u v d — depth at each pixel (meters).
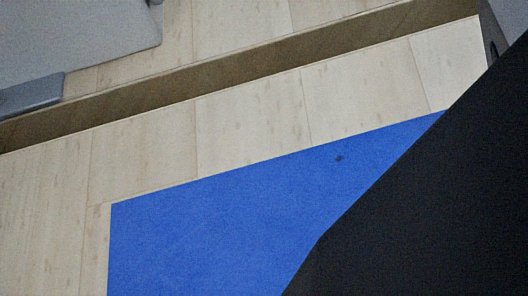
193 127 0.379
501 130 0.076
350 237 0.093
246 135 0.367
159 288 0.322
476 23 0.373
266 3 0.425
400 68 0.368
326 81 0.375
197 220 0.339
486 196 0.074
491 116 0.078
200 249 0.329
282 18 0.413
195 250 0.329
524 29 0.264
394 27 0.404
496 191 0.073
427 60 0.366
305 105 0.369
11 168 0.395
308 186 0.335
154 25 0.419
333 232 0.097
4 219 0.374
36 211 0.372
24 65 0.426
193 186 0.352
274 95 0.378
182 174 0.362
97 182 0.373
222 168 0.358
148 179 0.365
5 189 0.387
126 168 0.374
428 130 0.087
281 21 0.412
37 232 0.363
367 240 0.089
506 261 0.068
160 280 0.324
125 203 0.357
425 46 0.372
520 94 0.075
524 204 0.069
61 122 0.423
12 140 0.427
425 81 0.358
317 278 0.096
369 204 0.092
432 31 0.378
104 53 0.425
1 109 0.422
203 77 0.413
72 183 0.377
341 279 0.091
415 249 0.081
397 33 0.406
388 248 0.085
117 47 0.423
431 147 0.085
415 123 0.341
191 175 0.360
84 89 0.419
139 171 0.370
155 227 0.343
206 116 0.382
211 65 0.409
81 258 0.346
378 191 0.091
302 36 0.403
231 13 0.427
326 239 0.098
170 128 0.383
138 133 0.387
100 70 0.426
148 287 0.324
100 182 0.372
